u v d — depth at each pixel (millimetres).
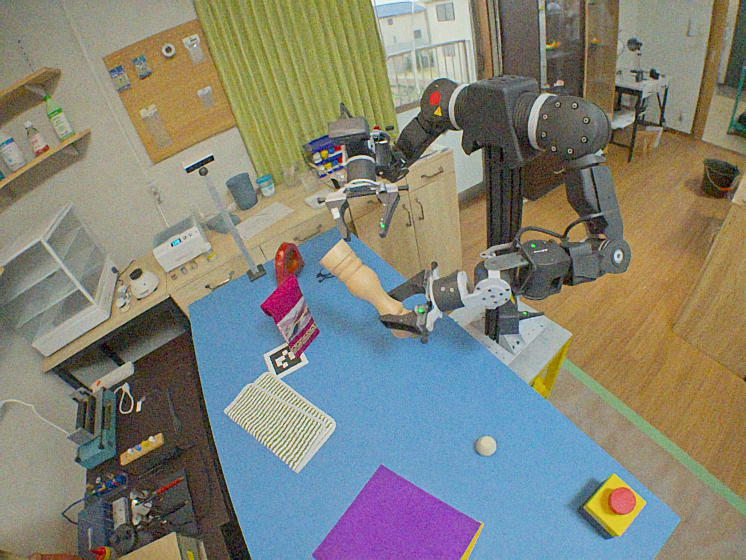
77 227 1103
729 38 3735
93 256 1196
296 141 1520
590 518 376
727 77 4178
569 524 393
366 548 432
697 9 2012
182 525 603
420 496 484
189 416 869
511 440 524
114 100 1051
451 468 512
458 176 2427
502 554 388
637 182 2326
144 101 1109
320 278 975
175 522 619
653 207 2047
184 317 1186
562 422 522
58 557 326
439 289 518
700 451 898
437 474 509
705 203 1949
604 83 2343
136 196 1285
